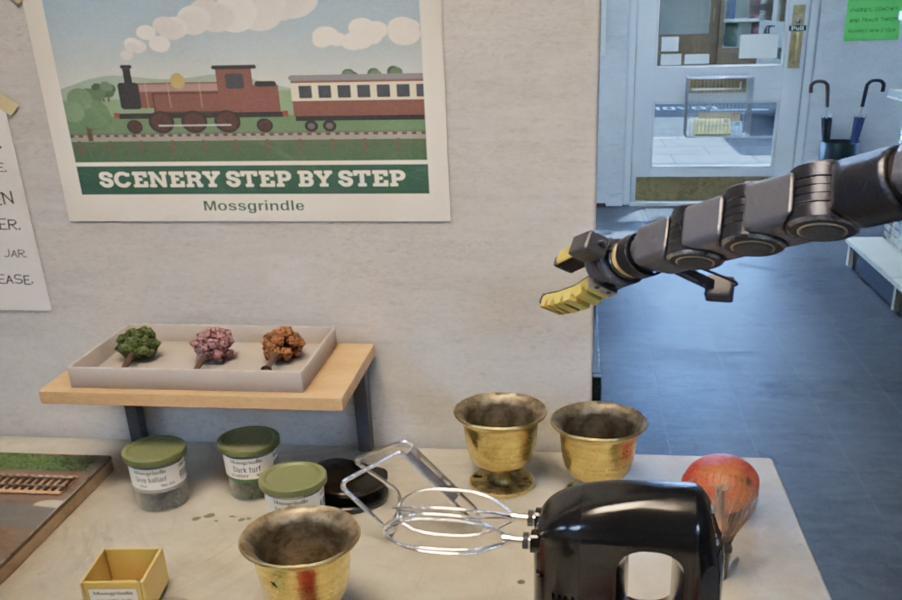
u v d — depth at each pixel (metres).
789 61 5.247
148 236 1.053
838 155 5.152
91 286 1.087
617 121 5.443
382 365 1.087
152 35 0.957
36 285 1.093
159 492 0.975
